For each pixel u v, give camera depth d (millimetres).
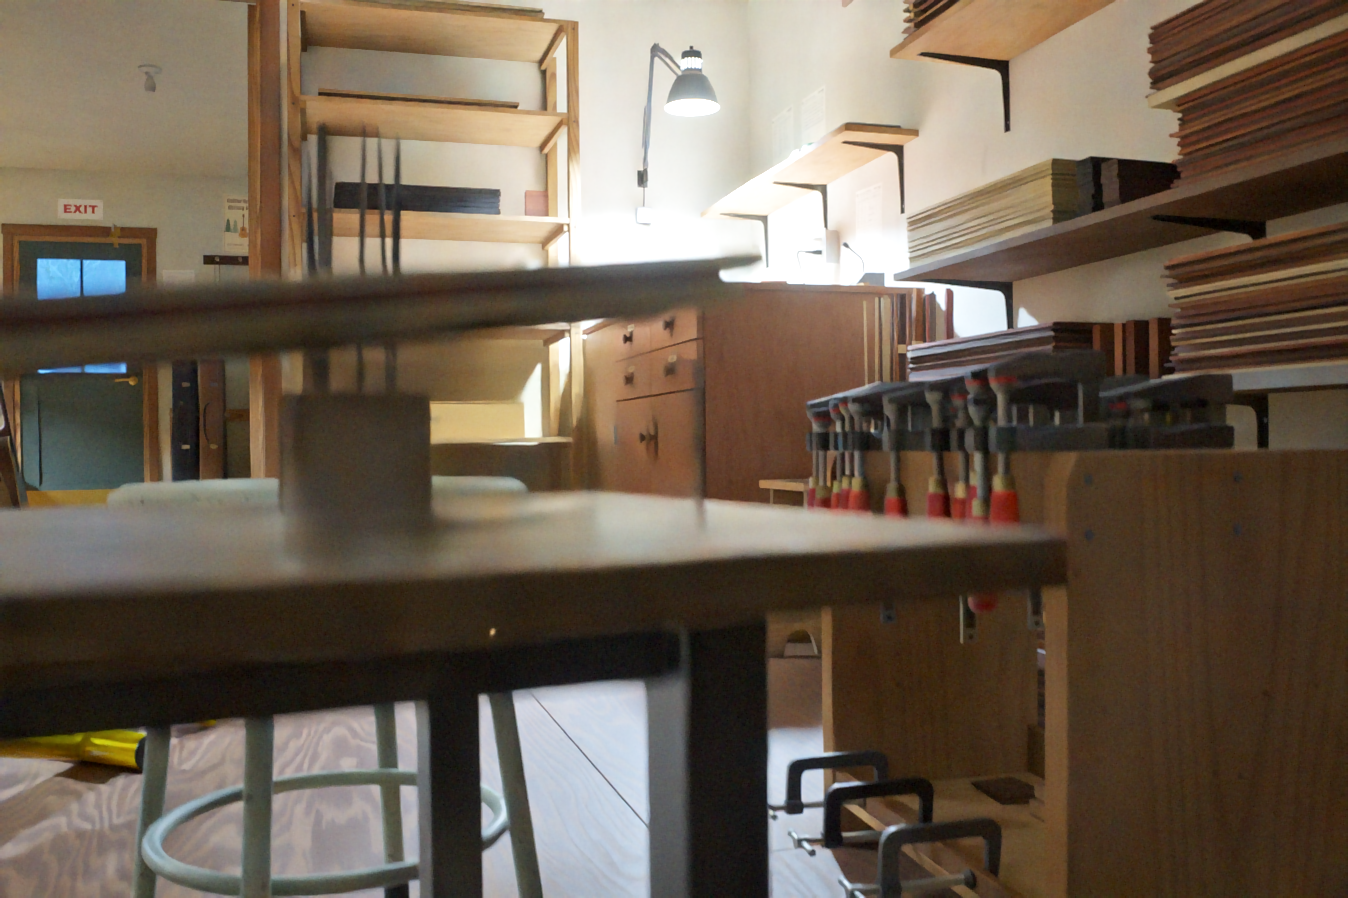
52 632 245
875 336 2928
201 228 8451
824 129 3715
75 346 282
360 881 902
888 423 1344
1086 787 923
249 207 3965
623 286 362
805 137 3856
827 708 1422
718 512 500
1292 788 971
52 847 1420
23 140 7388
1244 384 1664
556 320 363
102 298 293
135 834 1471
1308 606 973
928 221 2585
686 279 373
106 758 1773
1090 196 2056
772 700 2228
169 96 6545
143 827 1048
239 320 302
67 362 291
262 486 967
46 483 8185
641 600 305
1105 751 927
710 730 351
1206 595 949
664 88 4257
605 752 1863
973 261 2406
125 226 8301
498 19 3679
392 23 3697
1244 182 1674
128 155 7837
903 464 1232
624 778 1715
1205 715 950
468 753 641
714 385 2941
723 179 4324
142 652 253
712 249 4313
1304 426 1909
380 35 3803
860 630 1417
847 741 1414
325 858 1385
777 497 2901
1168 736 941
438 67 4021
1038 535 365
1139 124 2287
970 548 352
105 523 467
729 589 316
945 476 1139
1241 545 957
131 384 8332
